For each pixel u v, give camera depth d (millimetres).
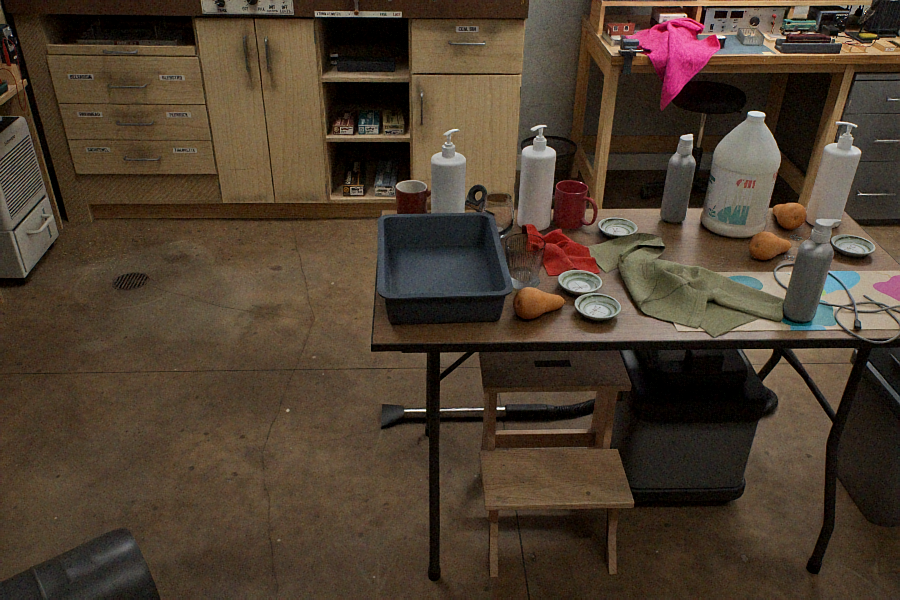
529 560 2078
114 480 2299
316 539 2126
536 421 2536
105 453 2391
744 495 2283
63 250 3424
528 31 3853
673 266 1807
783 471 2366
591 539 2139
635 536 2150
